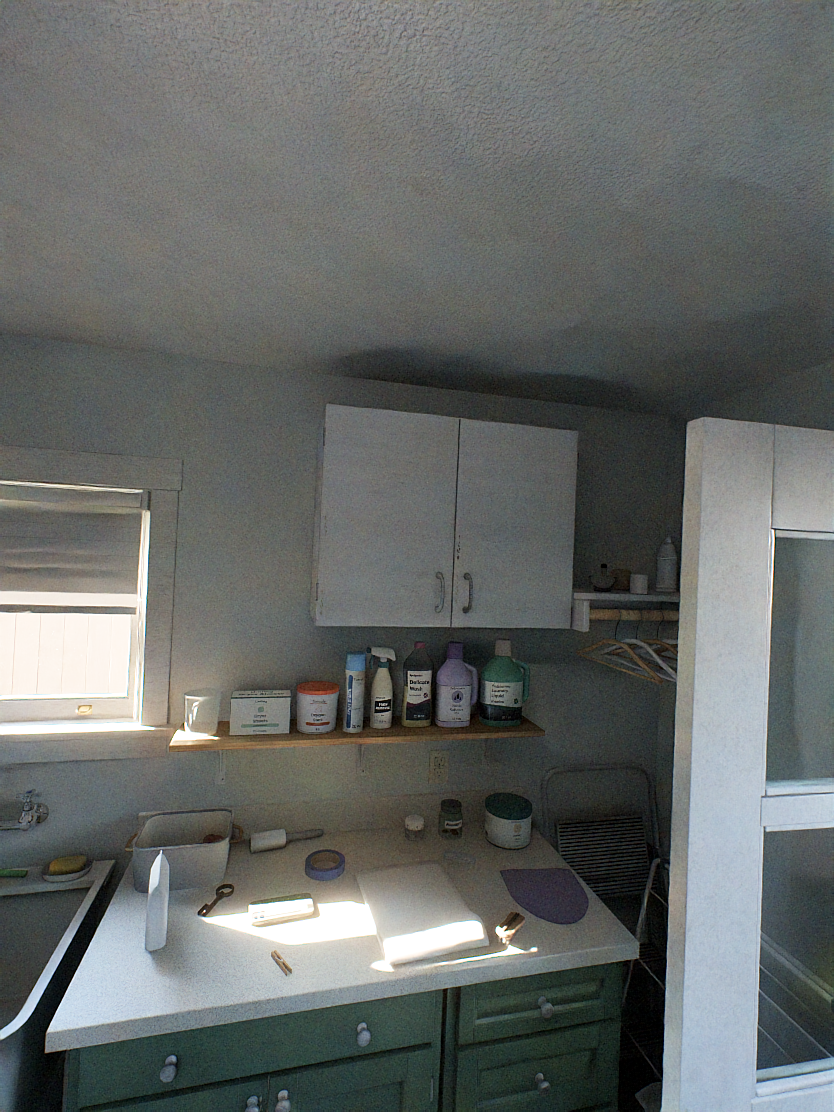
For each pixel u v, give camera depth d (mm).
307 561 1718
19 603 1536
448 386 1802
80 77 670
